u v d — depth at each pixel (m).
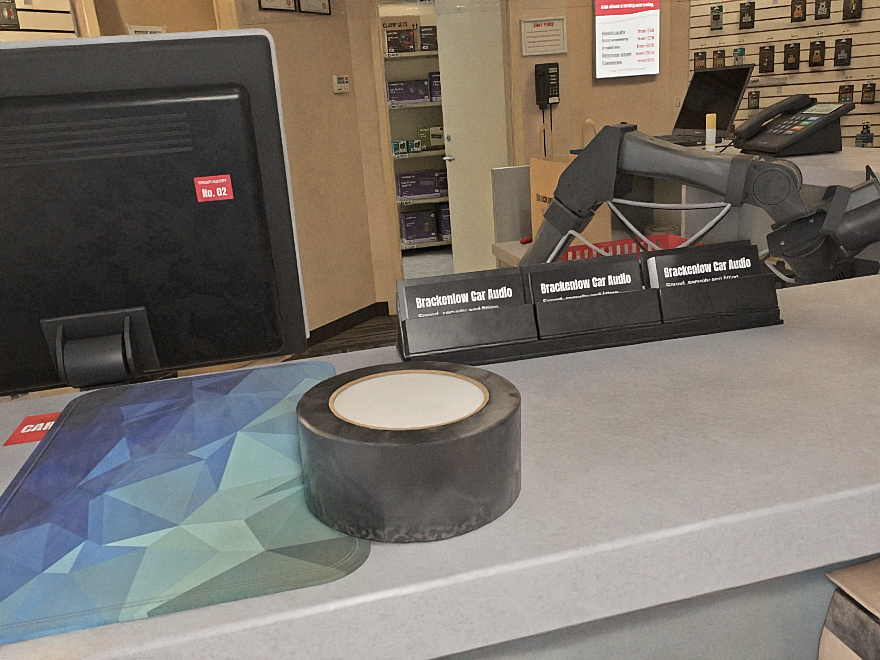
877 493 0.361
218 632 0.296
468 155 5.496
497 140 5.143
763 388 0.481
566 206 1.088
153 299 0.691
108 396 0.547
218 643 0.297
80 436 0.480
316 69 4.502
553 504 0.366
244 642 0.300
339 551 0.335
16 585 0.328
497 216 2.468
